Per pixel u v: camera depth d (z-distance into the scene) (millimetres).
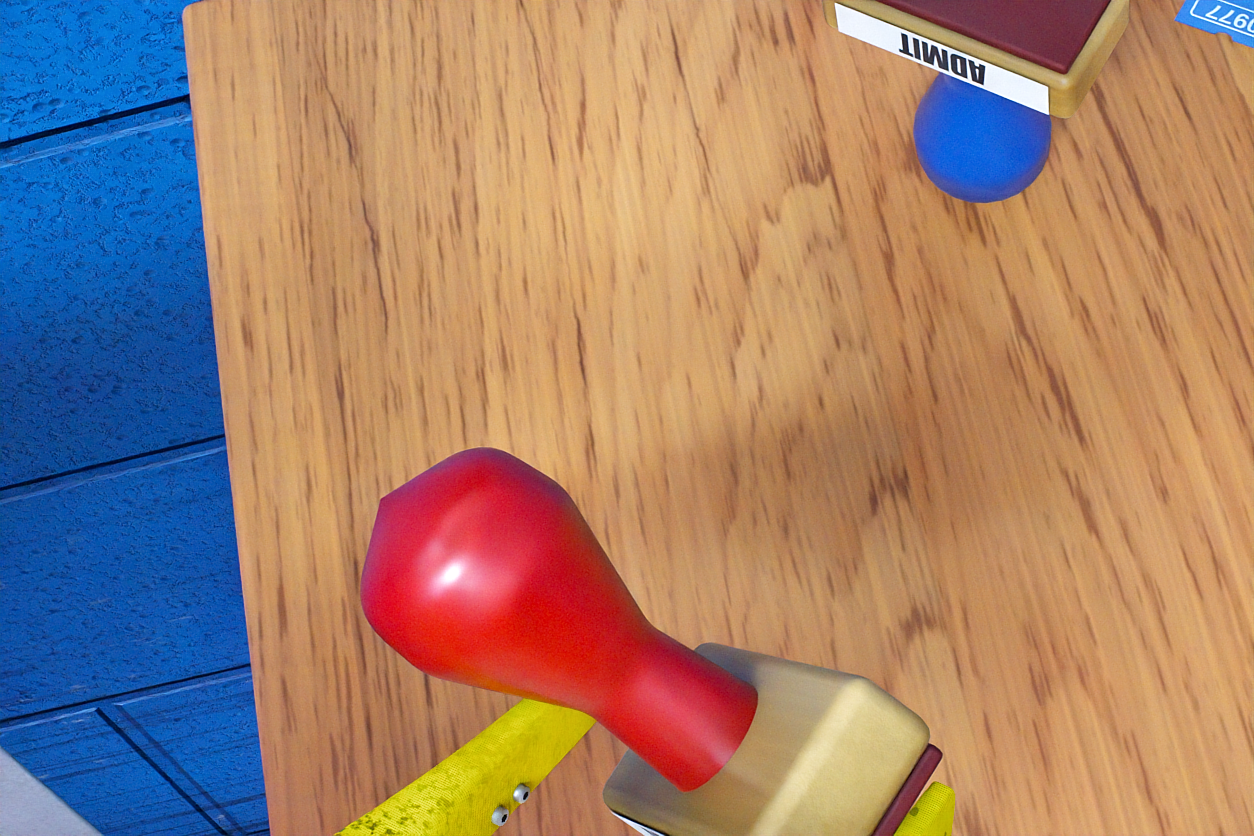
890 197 591
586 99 618
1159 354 562
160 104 756
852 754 328
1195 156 584
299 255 610
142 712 1142
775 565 553
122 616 1053
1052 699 529
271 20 645
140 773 1204
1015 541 546
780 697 344
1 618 1035
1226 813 511
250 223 617
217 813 1267
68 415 904
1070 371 563
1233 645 528
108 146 769
